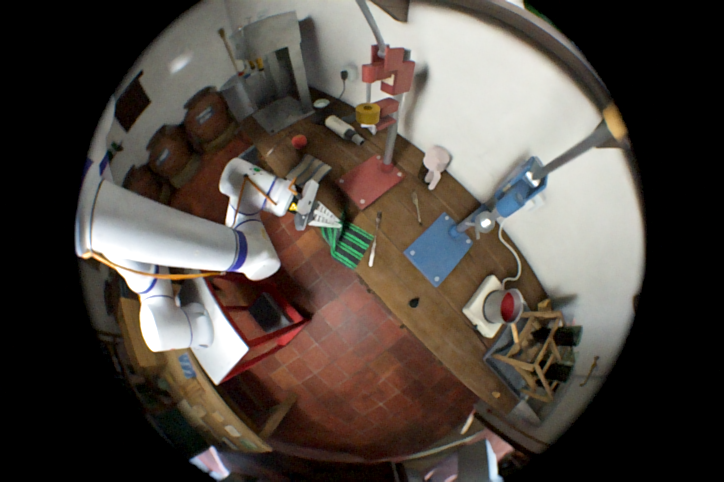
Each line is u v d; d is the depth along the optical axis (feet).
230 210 1.326
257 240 1.264
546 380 0.680
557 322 0.905
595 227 0.655
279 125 2.719
